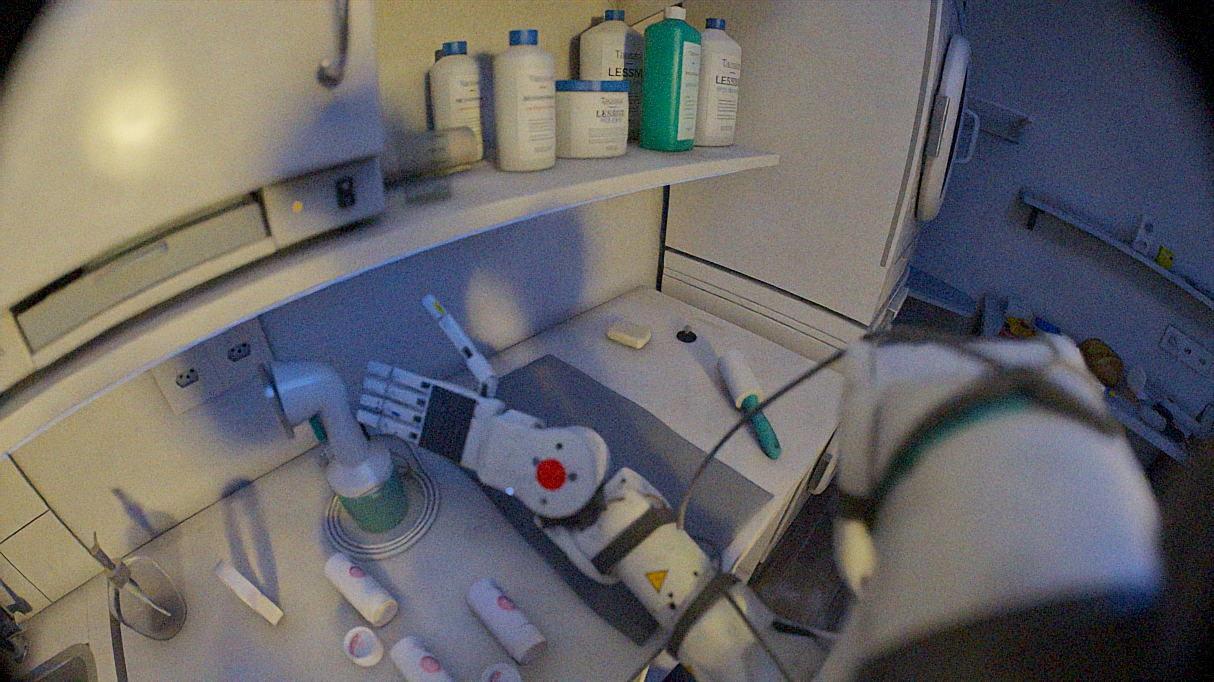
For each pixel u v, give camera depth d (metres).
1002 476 0.083
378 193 0.326
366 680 0.384
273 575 0.469
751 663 0.316
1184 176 0.548
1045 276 1.115
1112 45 0.570
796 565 1.455
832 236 0.803
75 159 0.125
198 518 0.515
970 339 0.195
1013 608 0.055
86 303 0.174
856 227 0.759
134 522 0.435
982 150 1.121
